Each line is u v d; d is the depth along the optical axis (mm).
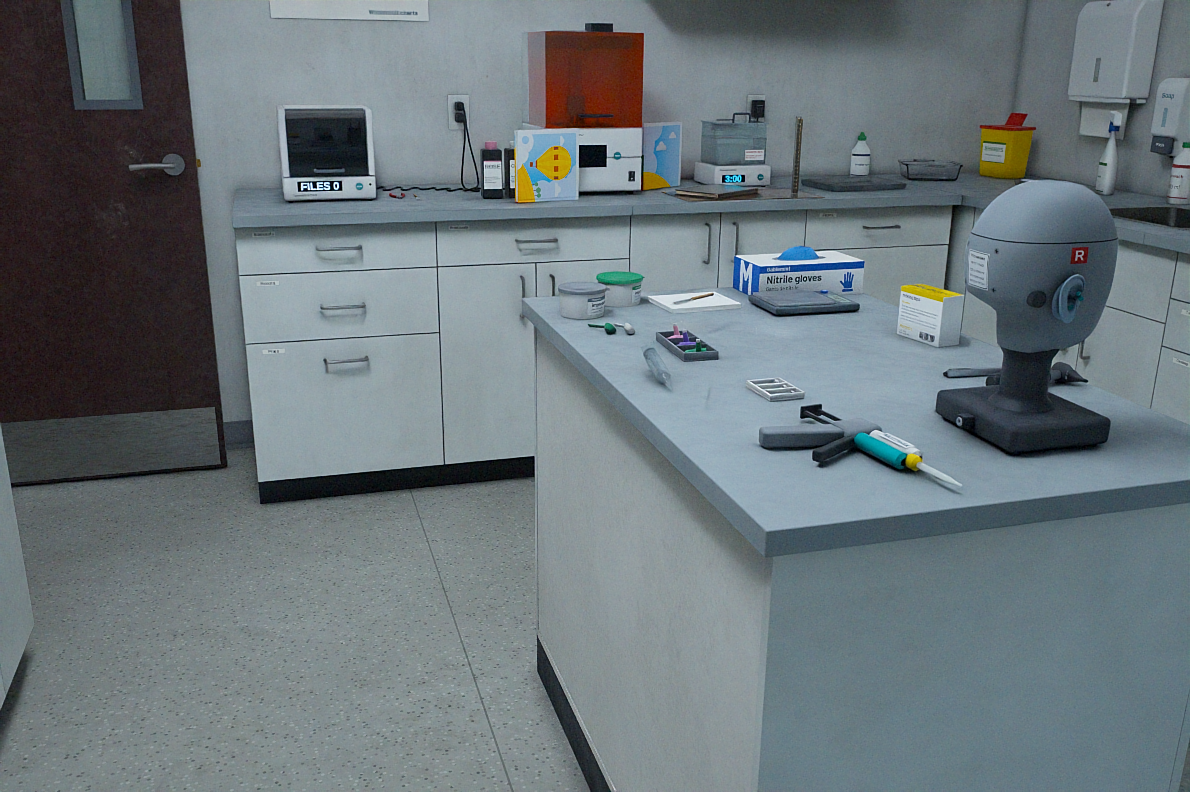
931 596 1239
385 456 3303
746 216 3411
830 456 1304
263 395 3140
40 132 3130
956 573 1239
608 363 1723
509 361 3327
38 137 3133
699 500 1363
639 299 2131
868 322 2009
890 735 1285
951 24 4073
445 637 2567
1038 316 1323
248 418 3753
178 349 3424
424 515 3242
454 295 3215
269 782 2051
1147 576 1329
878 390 1599
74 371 3353
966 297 3662
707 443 1373
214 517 3211
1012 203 1306
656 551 1544
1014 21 4146
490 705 2301
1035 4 4095
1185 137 3406
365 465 3293
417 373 3254
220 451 3559
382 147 3610
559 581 2146
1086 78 3723
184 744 2161
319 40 3455
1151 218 3330
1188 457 1343
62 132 3147
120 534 3092
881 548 1197
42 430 3377
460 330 3252
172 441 3503
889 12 3987
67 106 3130
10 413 3336
